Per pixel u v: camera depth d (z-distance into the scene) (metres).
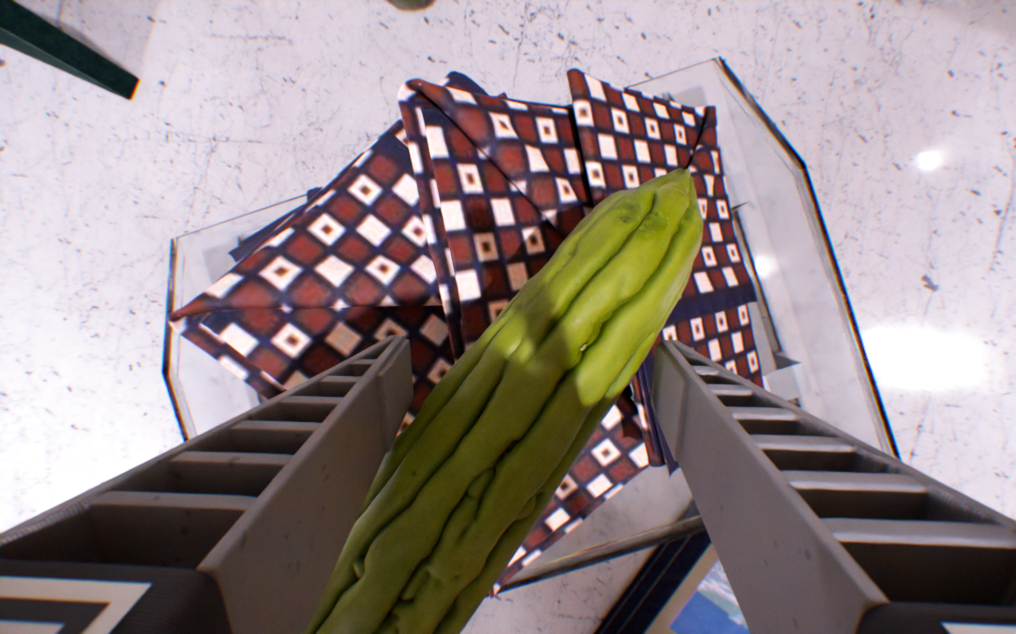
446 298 0.175
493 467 0.098
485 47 0.518
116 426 0.532
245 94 0.525
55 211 0.532
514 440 0.099
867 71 0.507
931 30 0.505
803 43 0.509
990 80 0.504
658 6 0.513
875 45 0.507
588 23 0.515
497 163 0.188
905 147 0.507
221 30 0.526
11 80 0.532
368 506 0.103
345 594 0.095
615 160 0.210
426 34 0.520
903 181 0.507
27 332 0.533
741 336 0.257
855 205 0.509
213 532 0.058
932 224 0.507
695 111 0.273
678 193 0.112
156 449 0.530
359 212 0.196
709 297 0.230
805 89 0.509
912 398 0.508
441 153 0.179
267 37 0.524
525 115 0.199
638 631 0.504
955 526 0.054
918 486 0.061
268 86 0.525
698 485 0.088
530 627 0.521
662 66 0.513
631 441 0.235
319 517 0.071
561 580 0.520
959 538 0.052
